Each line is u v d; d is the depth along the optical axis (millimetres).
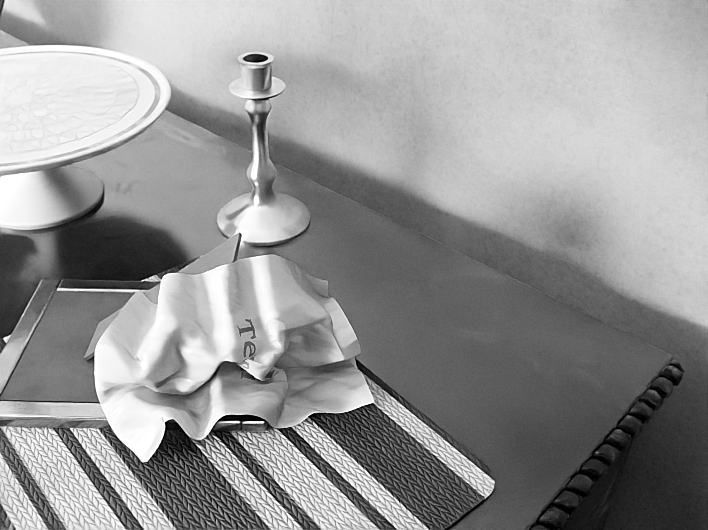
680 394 774
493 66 757
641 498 868
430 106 831
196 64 1078
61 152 702
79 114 761
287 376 623
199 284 579
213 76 1064
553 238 796
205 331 564
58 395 595
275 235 788
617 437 598
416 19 794
